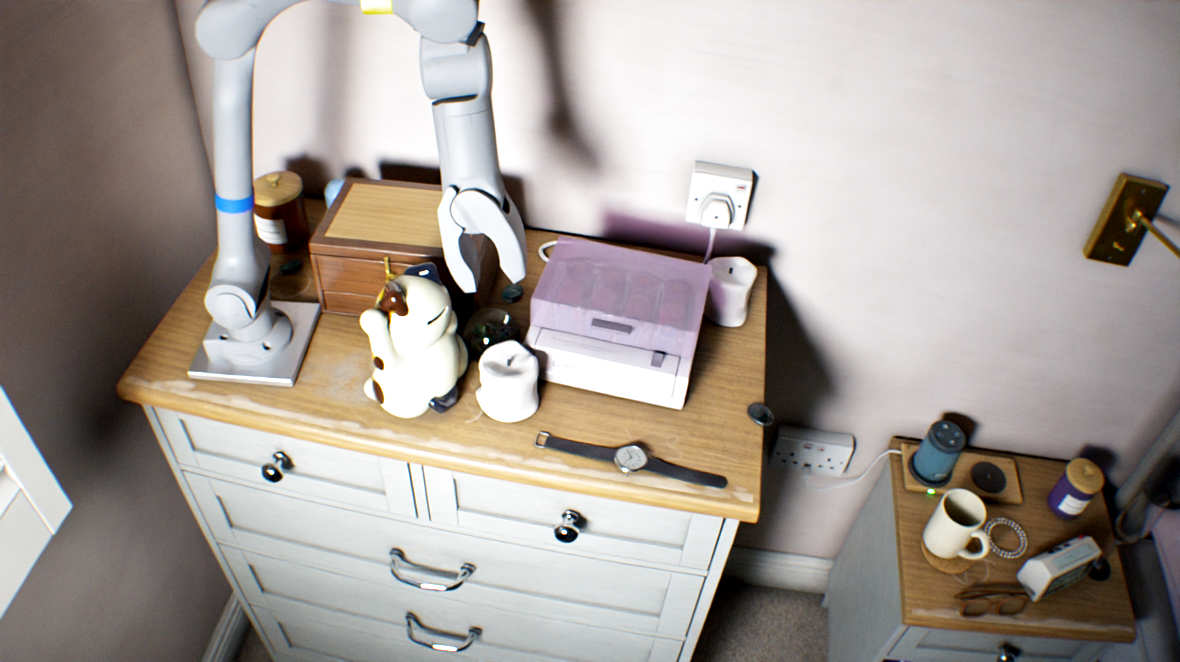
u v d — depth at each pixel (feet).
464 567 3.857
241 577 4.432
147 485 4.185
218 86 2.670
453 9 2.533
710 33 3.514
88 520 3.649
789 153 3.851
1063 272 4.025
